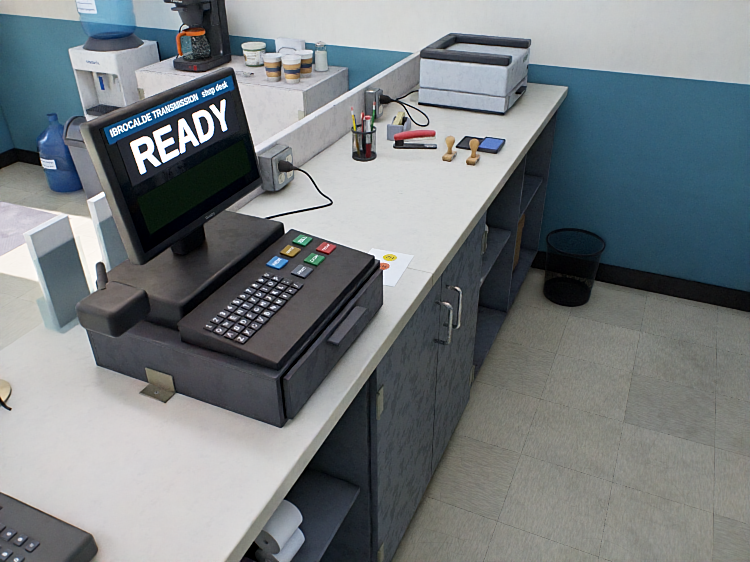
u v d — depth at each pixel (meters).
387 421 1.470
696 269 2.979
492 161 2.097
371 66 3.156
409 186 1.936
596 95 2.791
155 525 0.933
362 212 1.790
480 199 1.854
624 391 2.524
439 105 2.568
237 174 1.268
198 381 1.127
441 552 1.933
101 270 0.952
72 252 1.324
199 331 1.085
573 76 2.792
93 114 3.422
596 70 2.742
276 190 1.874
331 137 2.222
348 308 1.220
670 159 2.793
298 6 3.162
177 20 3.492
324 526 1.427
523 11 2.748
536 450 2.271
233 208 1.784
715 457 2.237
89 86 3.451
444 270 1.640
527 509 2.061
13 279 3.267
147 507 0.960
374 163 2.092
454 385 2.046
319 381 1.163
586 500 2.089
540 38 2.772
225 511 0.953
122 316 0.866
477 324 2.723
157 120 1.075
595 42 2.691
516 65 2.494
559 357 2.705
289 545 1.324
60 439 1.078
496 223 2.607
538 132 2.389
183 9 3.011
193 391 1.148
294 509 1.314
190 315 1.117
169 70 3.192
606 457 2.241
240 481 1.000
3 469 1.024
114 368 1.219
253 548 1.382
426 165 2.073
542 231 3.207
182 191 1.137
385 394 1.414
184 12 3.055
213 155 1.203
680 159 2.776
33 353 1.273
